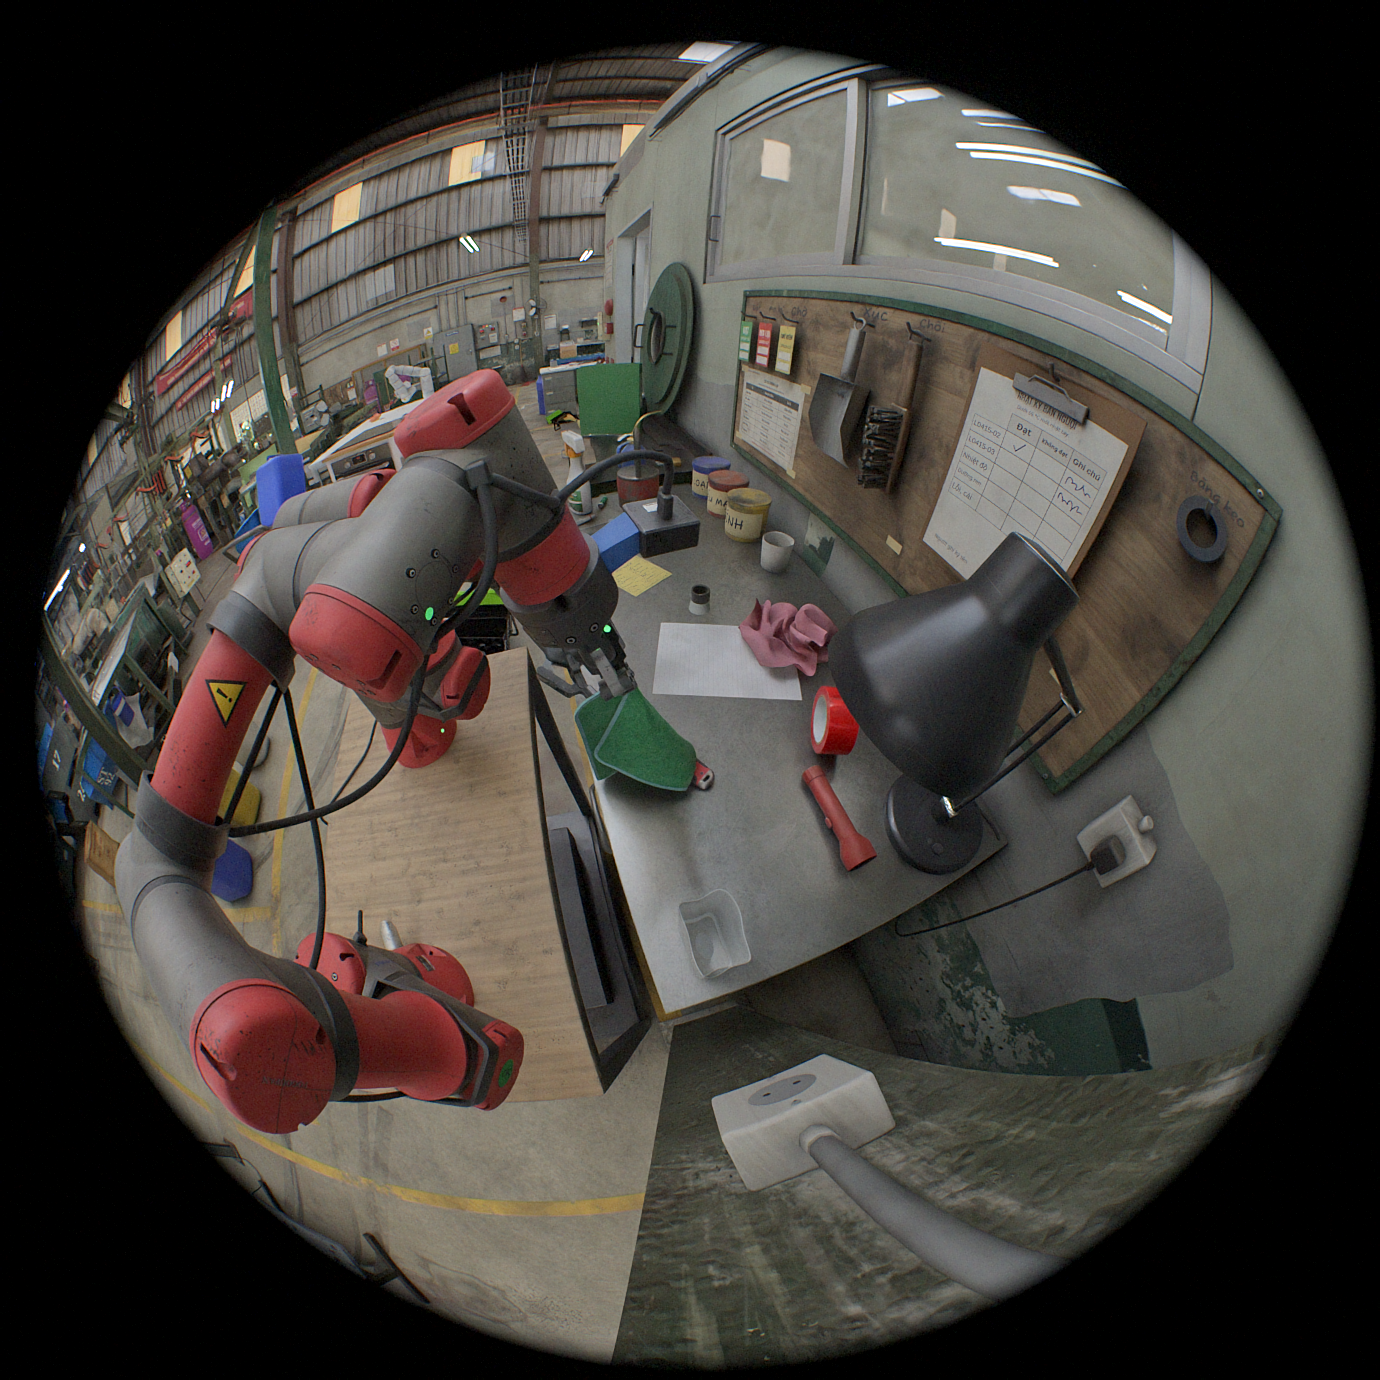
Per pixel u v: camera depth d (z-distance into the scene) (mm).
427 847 477
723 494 960
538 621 253
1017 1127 69
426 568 135
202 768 93
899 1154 96
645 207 910
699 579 848
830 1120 129
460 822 506
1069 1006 371
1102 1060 262
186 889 63
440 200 2270
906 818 525
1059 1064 351
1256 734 135
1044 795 455
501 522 183
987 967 577
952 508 455
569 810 1406
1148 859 259
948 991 692
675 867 495
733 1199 100
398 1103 647
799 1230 62
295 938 906
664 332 1024
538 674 538
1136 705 288
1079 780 393
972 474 402
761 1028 566
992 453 360
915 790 552
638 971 1094
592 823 1247
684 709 643
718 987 407
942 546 496
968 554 457
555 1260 328
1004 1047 501
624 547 263
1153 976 231
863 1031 978
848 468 661
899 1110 141
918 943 798
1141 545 238
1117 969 298
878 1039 956
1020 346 258
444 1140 605
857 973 1101
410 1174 448
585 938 933
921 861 490
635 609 780
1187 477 151
